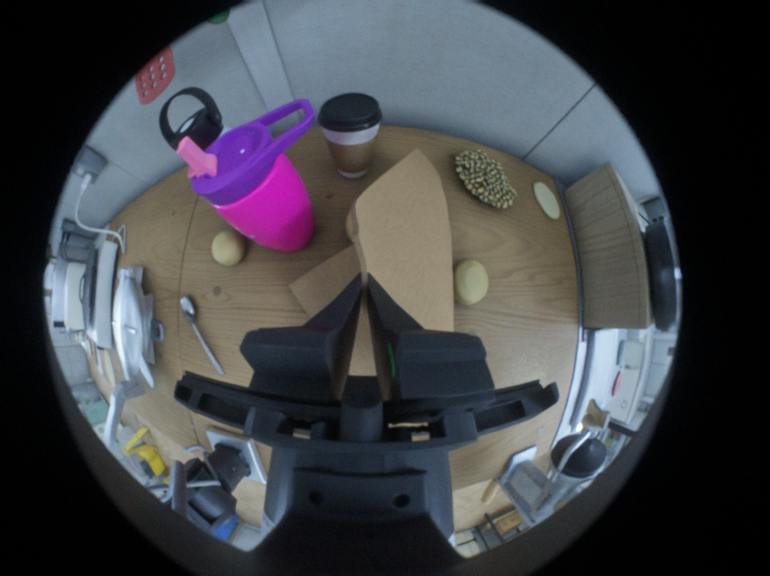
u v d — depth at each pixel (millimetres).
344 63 123
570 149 139
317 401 56
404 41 79
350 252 199
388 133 236
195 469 118
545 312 221
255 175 88
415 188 170
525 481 154
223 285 227
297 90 165
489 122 189
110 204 188
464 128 223
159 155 177
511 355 219
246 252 229
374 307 93
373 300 95
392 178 158
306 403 57
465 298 194
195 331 216
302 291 206
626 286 103
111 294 218
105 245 172
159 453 1037
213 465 145
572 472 65
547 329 220
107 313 201
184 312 219
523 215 228
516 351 219
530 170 233
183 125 71
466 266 192
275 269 227
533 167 234
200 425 217
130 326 178
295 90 164
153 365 222
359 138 150
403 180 164
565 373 215
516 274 224
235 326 224
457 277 194
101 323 175
